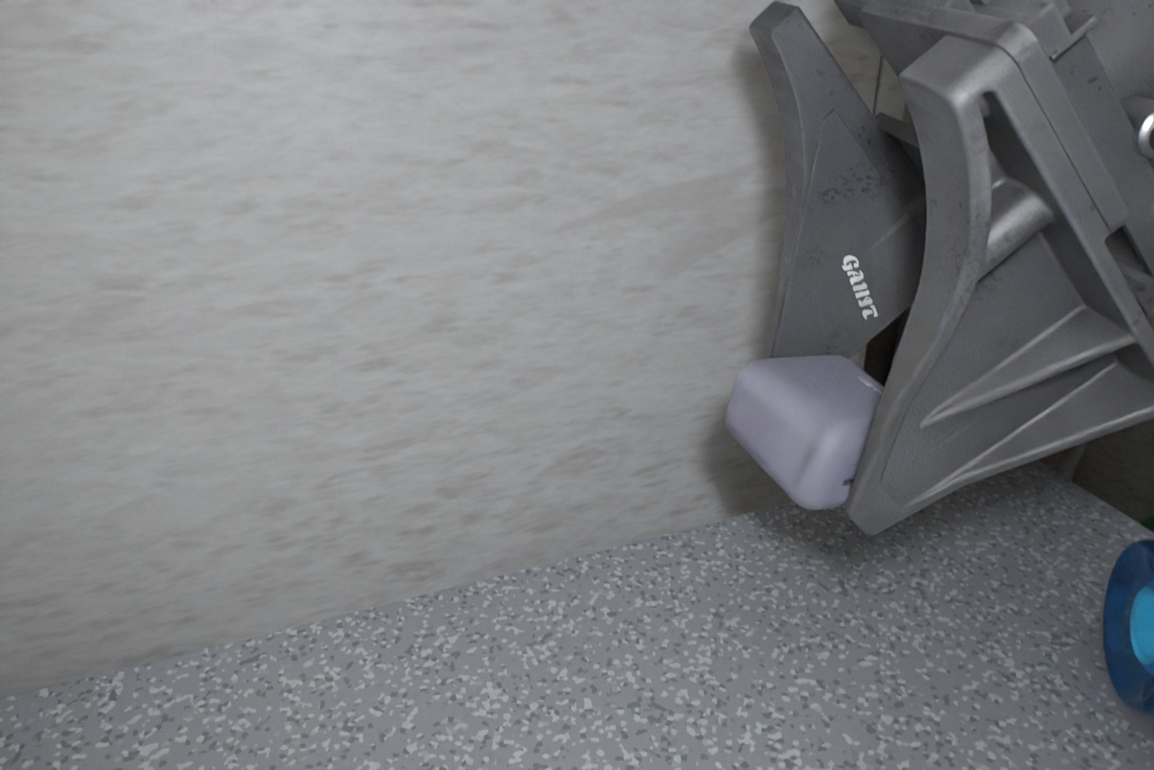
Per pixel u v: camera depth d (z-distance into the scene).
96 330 0.328
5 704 0.310
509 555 0.446
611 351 0.416
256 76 0.311
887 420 0.208
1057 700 0.307
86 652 0.383
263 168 0.325
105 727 0.301
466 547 0.434
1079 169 0.162
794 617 0.347
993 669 0.320
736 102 0.384
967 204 0.168
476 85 0.340
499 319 0.387
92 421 0.342
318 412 0.375
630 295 0.406
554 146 0.362
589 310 0.402
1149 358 0.188
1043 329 0.201
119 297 0.326
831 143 0.248
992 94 0.154
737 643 0.334
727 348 0.440
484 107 0.345
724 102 0.382
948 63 0.160
